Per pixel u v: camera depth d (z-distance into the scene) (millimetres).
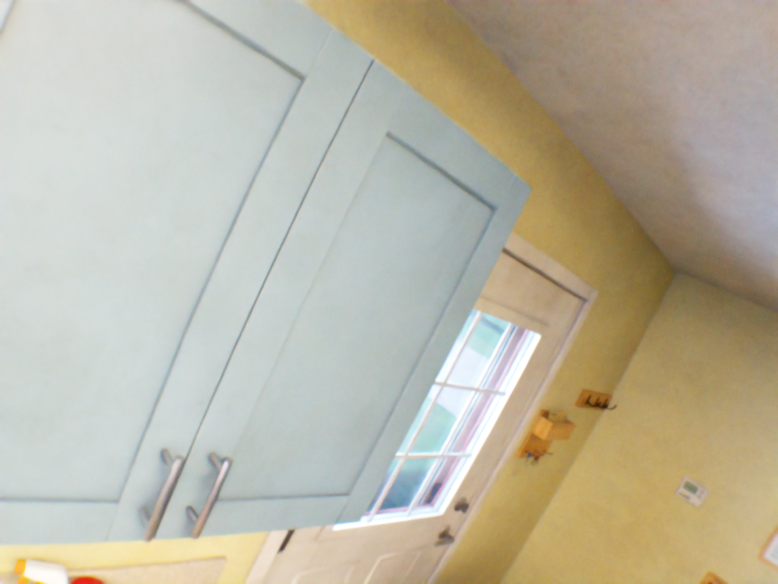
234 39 519
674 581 2281
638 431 2596
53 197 465
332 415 847
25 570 795
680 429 2464
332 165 653
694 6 674
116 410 594
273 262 656
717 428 2351
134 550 1080
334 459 895
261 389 719
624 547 2479
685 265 2409
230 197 590
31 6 388
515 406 1997
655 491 2461
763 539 2087
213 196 576
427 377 962
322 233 684
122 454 620
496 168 859
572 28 919
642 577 2381
